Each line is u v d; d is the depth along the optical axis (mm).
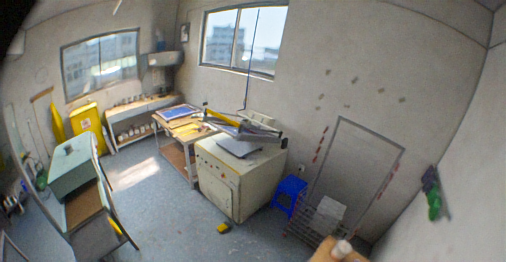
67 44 859
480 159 655
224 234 1994
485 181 554
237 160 1759
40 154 1209
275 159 1992
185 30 2447
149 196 2119
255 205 2162
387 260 1435
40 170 1210
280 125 2305
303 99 1948
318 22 1398
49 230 1003
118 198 1920
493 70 536
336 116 1820
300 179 2346
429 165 1426
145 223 1796
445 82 1015
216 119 1803
